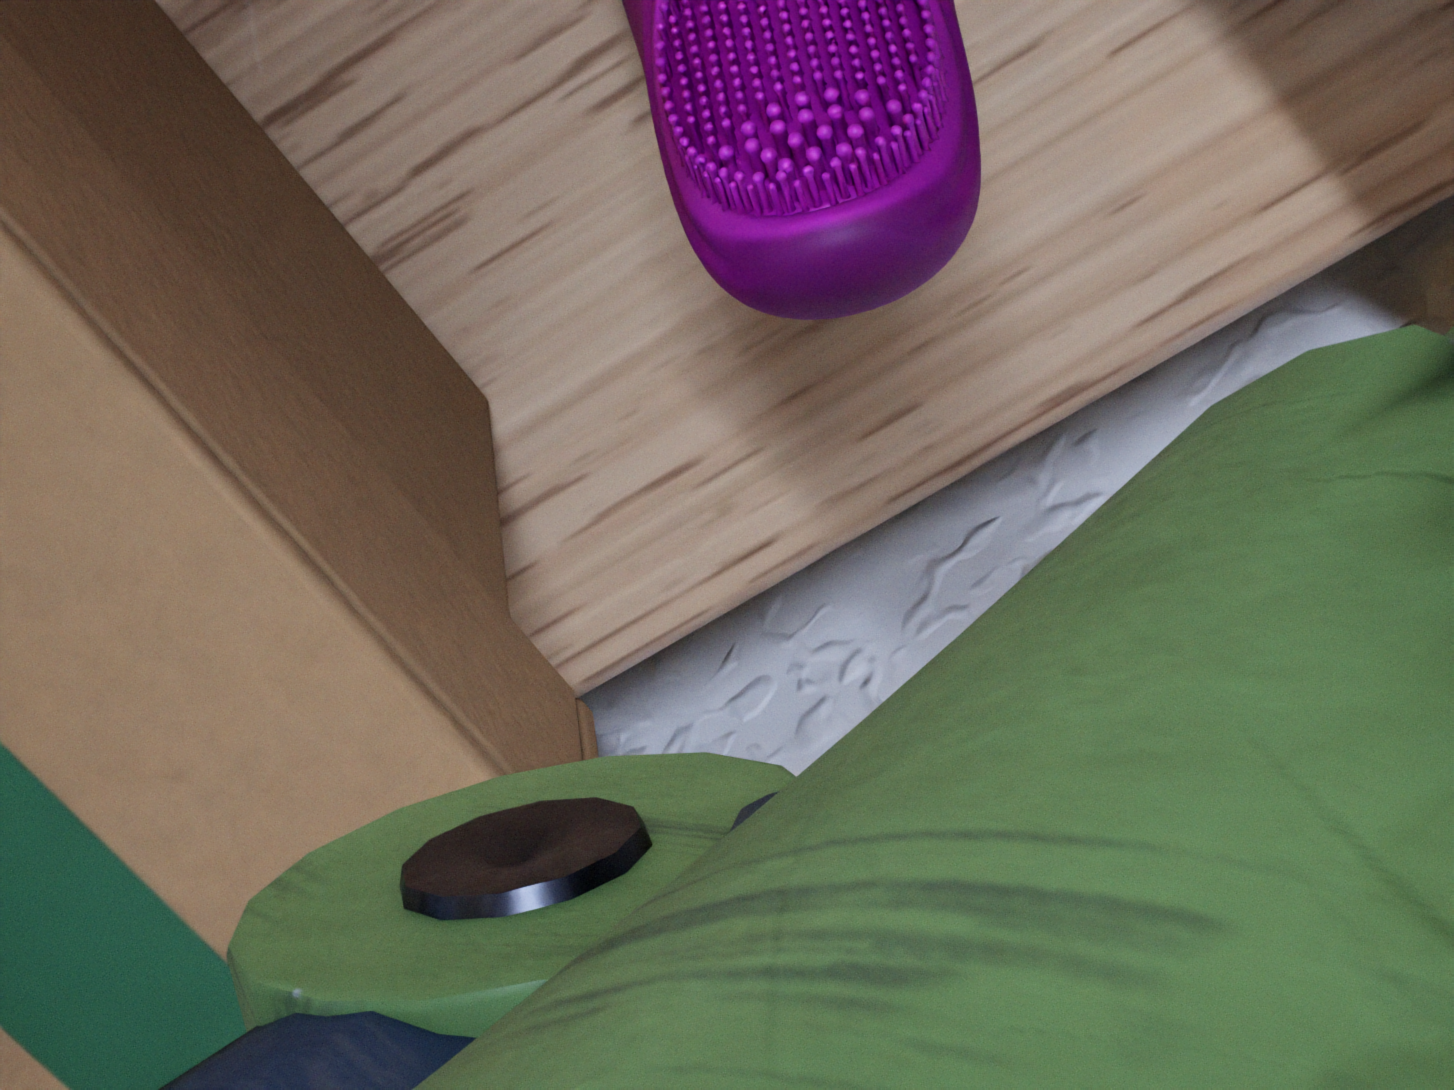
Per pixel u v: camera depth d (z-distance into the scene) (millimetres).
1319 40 297
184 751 256
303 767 258
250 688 254
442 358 303
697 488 318
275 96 290
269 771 258
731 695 349
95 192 246
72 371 236
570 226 300
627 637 327
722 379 311
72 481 241
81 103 261
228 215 276
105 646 250
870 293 236
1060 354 313
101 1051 273
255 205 282
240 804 260
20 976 267
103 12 272
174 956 268
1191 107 300
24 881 262
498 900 91
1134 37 295
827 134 235
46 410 238
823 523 322
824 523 322
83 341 235
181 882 264
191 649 251
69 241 238
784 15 244
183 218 268
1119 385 317
